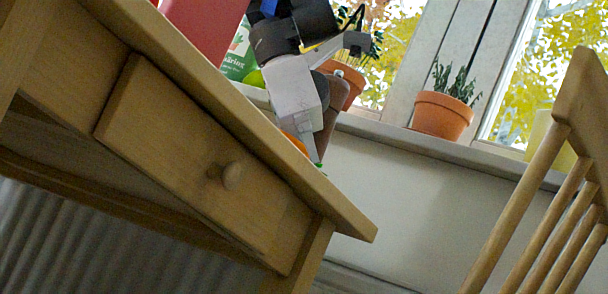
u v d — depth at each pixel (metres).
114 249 1.792
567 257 1.144
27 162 1.532
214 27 1.192
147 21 0.996
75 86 1.019
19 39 0.924
